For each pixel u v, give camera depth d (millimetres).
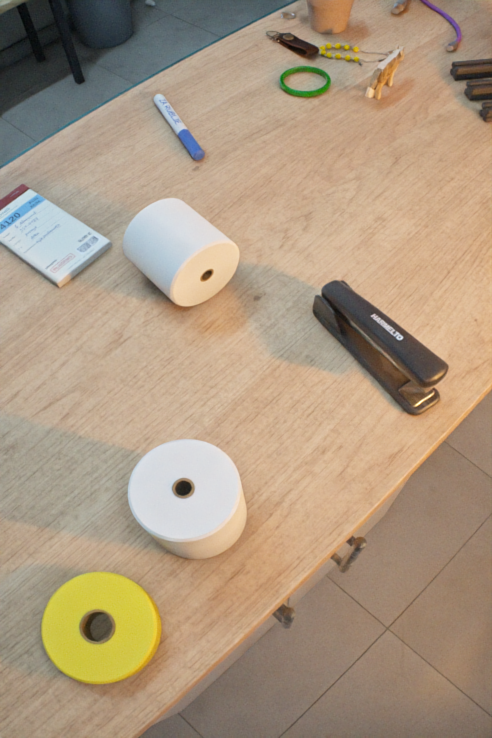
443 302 592
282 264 620
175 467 442
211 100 749
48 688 446
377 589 1339
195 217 560
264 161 691
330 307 553
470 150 690
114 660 435
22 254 632
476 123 713
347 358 567
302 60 783
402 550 1377
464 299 592
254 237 638
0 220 656
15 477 528
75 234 640
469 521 1399
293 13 838
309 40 806
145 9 2462
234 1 2457
